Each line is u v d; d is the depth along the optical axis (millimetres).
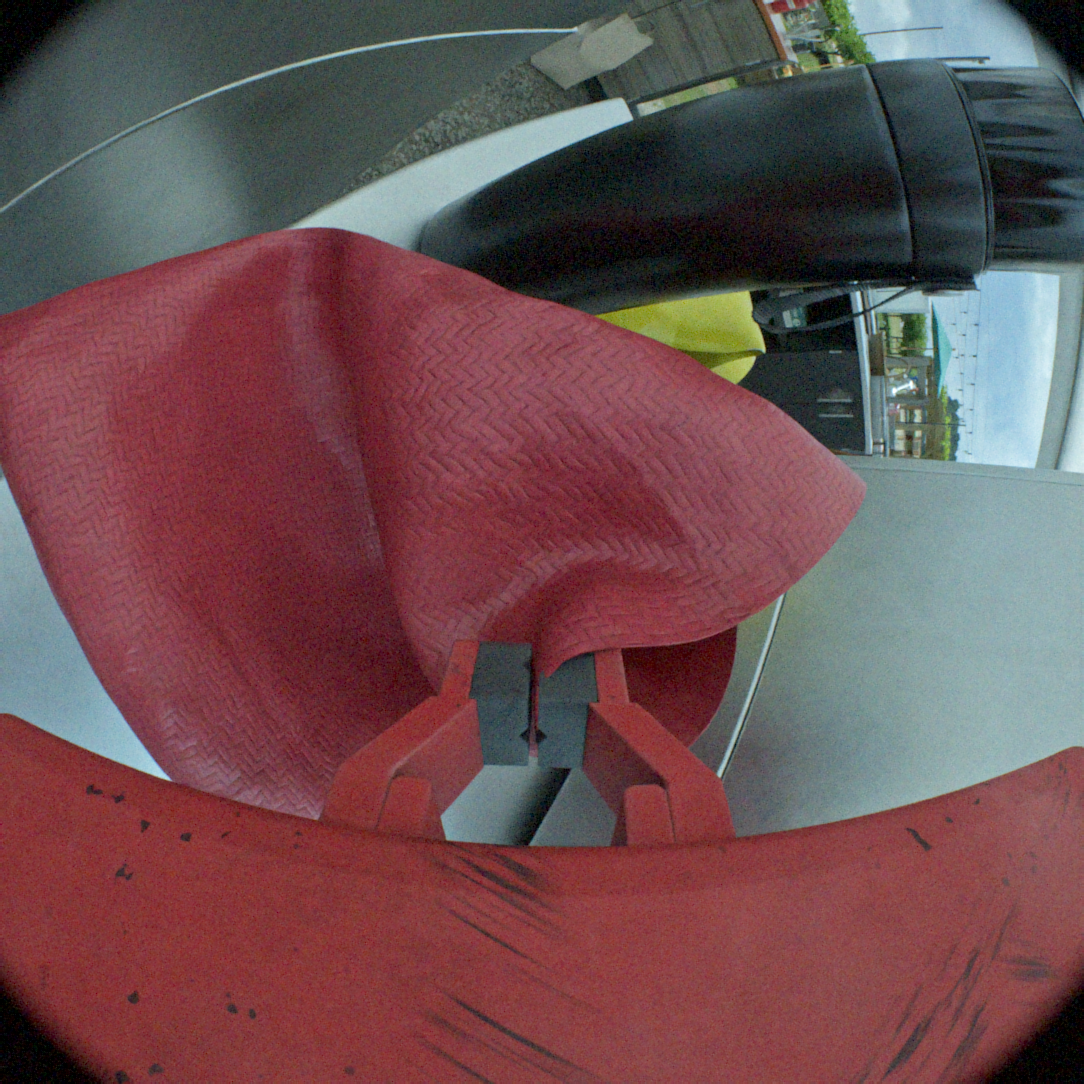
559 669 82
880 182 82
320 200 522
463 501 104
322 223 154
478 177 208
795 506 105
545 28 252
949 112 60
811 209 98
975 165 63
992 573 231
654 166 114
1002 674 192
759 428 103
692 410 100
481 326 103
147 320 94
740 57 1160
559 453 103
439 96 338
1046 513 227
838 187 89
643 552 112
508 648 87
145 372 97
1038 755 153
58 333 75
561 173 135
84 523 82
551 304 106
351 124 286
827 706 242
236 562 133
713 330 252
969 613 226
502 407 100
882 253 99
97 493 86
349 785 57
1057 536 213
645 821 54
